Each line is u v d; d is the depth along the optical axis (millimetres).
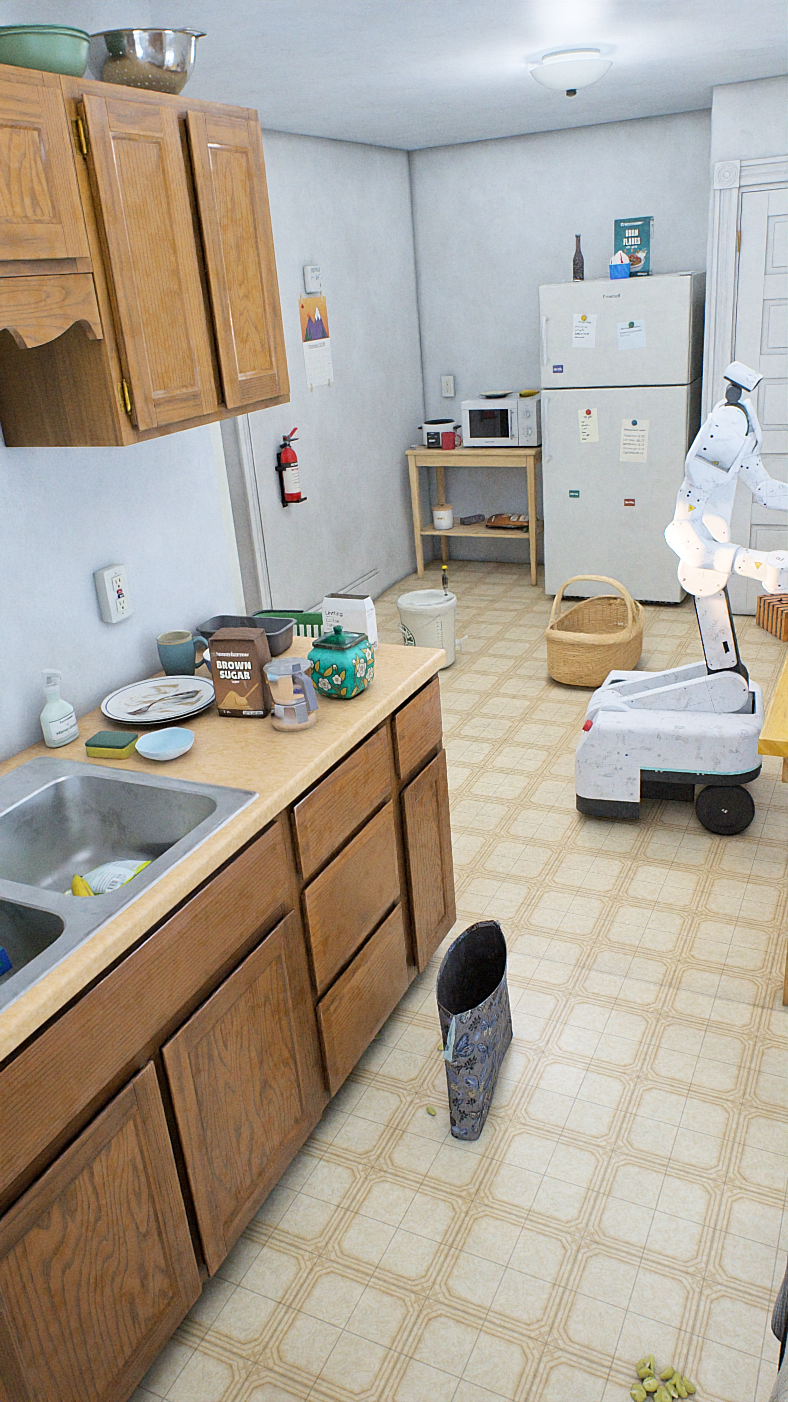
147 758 2095
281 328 2324
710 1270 1939
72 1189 1510
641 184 5504
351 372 5629
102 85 1786
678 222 5495
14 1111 1380
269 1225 2108
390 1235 2064
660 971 2755
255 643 2180
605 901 3074
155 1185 1685
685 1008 2613
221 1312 1937
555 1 2819
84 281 1798
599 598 4954
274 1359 1844
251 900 1867
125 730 2239
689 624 5287
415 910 2561
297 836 2007
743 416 2962
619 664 4552
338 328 5456
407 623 4886
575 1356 1807
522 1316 1883
